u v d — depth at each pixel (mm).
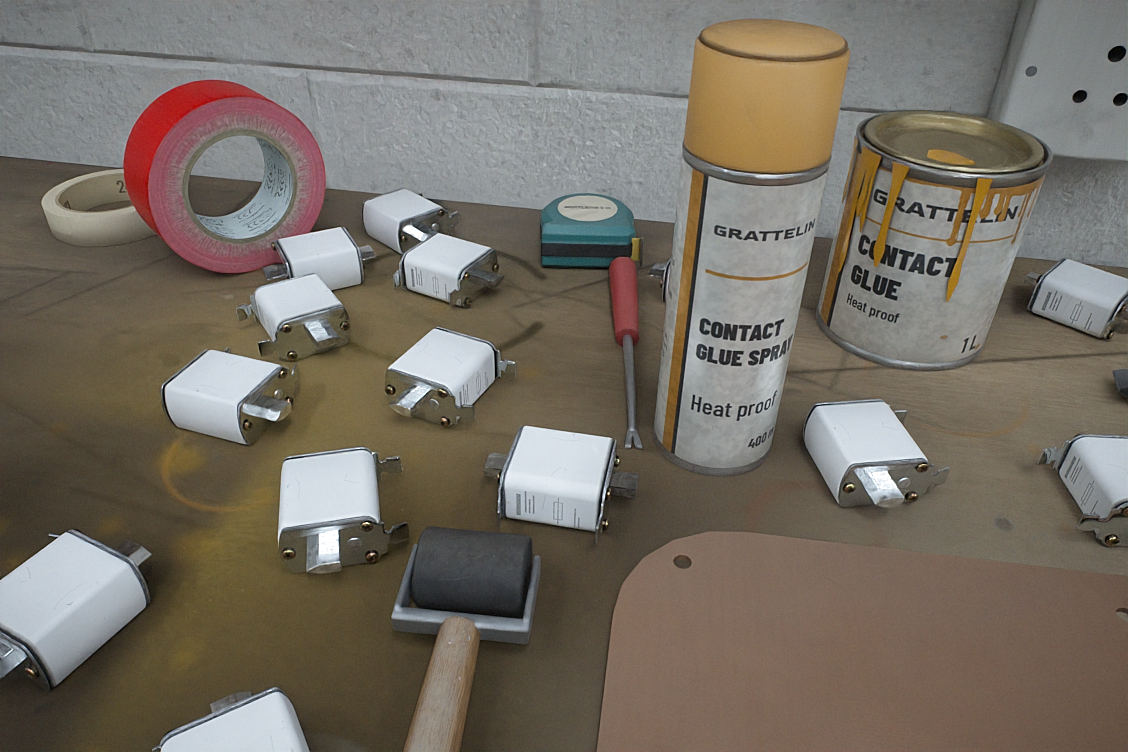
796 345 568
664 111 679
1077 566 413
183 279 628
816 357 557
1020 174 471
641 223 717
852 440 440
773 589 394
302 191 636
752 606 386
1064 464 454
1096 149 591
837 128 660
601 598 392
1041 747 332
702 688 351
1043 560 415
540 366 544
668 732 335
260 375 479
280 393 489
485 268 605
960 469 469
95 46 744
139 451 471
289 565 395
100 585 356
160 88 756
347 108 731
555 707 346
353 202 743
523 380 531
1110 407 517
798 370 544
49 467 459
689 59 652
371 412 503
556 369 541
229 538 419
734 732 335
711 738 333
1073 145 593
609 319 591
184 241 594
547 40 665
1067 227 668
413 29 680
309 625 378
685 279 409
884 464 426
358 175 766
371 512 394
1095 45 555
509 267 650
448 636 344
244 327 576
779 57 336
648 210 730
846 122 657
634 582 396
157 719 340
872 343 547
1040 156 489
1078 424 503
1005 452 481
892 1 603
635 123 689
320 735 335
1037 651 368
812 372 543
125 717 340
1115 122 579
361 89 718
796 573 402
